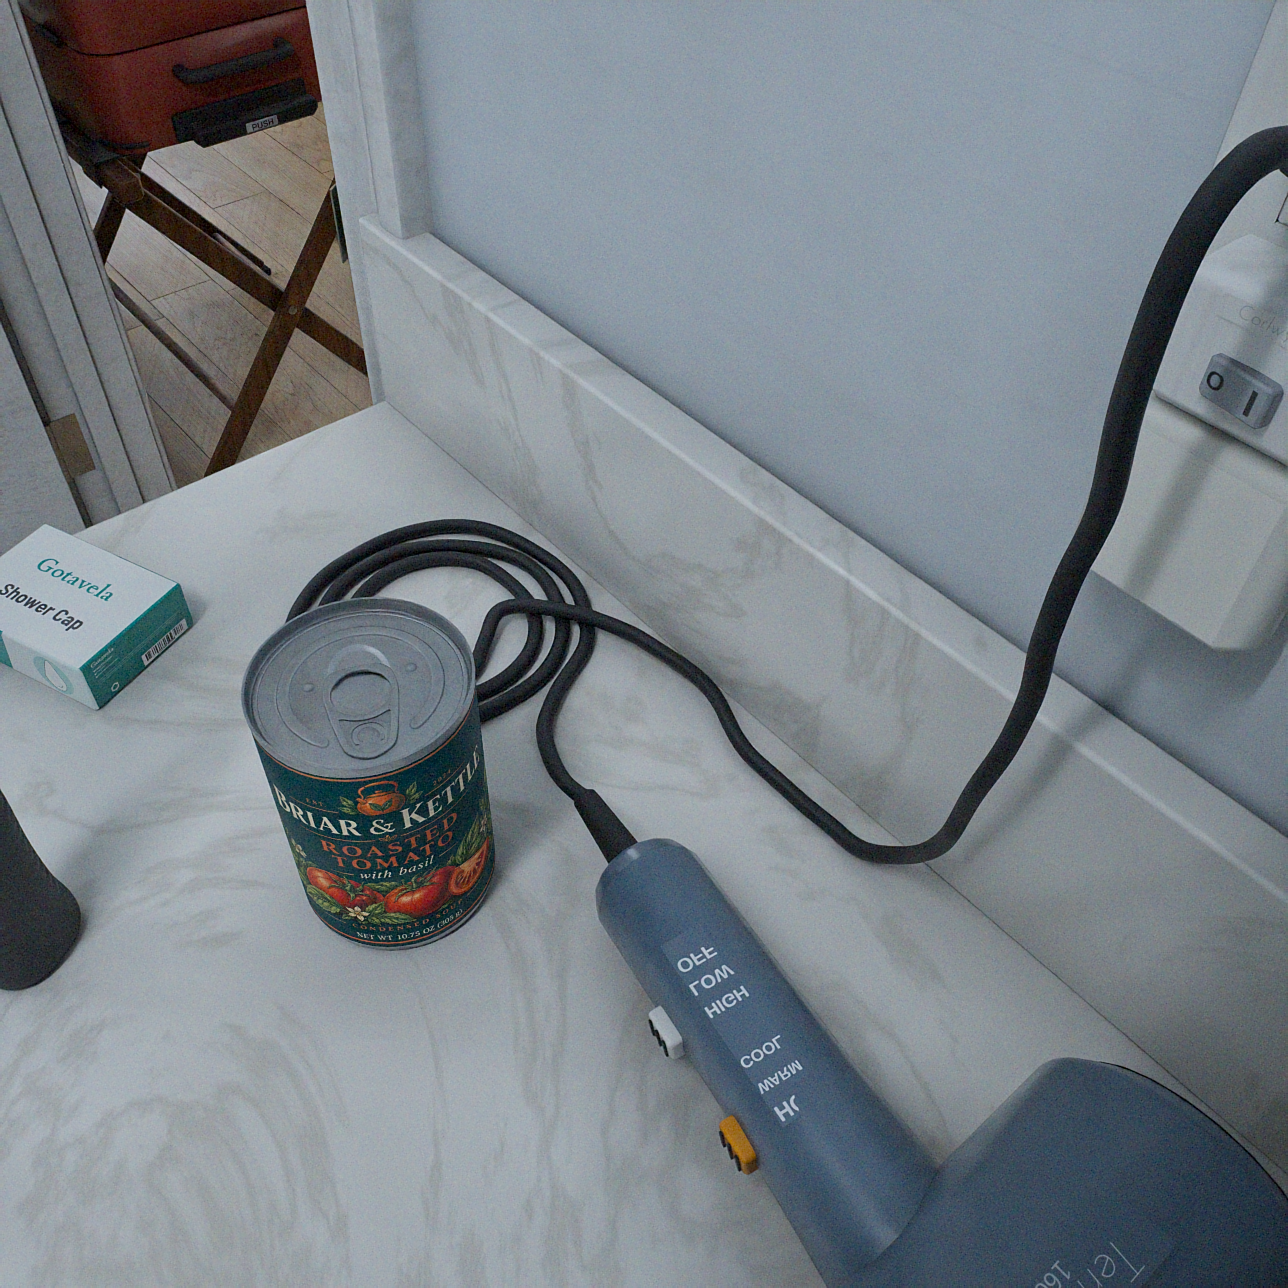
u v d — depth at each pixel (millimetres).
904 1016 394
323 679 357
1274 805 327
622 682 489
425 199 523
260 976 397
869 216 340
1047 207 295
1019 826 381
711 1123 368
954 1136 368
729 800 451
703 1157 361
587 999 395
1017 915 404
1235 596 269
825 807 450
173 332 2182
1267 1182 276
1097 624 345
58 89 1567
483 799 388
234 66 1515
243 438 1853
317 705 350
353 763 336
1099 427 314
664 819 444
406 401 593
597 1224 348
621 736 470
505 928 412
